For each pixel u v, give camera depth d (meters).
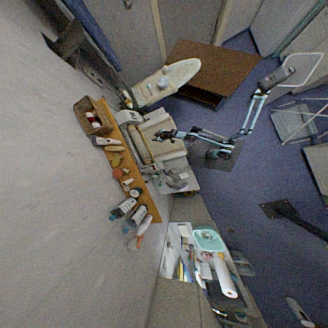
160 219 0.672
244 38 1.347
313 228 1.133
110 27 0.963
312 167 1.304
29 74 0.475
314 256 1.549
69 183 0.438
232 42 1.390
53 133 0.463
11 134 0.342
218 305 1.208
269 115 1.411
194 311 0.489
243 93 1.454
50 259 0.308
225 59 1.121
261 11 1.107
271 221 1.639
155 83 1.013
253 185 1.624
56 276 0.305
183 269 0.961
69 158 0.482
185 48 1.216
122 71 1.417
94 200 0.508
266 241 1.716
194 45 1.184
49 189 0.372
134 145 1.148
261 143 1.495
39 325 0.251
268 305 1.907
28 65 0.488
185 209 1.424
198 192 1.922
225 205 1.814
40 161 0.381
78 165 0.508
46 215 0.338
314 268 1.577
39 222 0.318
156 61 1.404
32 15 0.638
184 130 1.794
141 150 1.023
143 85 1.052
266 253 1.751
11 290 0.238
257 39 1.252
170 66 0.946
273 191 1.557
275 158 1.477
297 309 1.622
